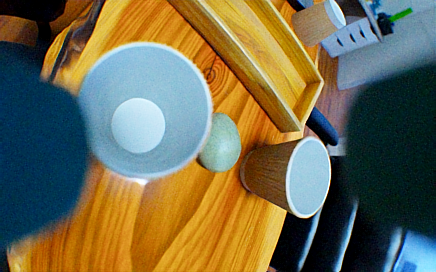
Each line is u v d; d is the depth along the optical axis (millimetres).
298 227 590
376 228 403
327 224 529
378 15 1352
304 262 529
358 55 1882
